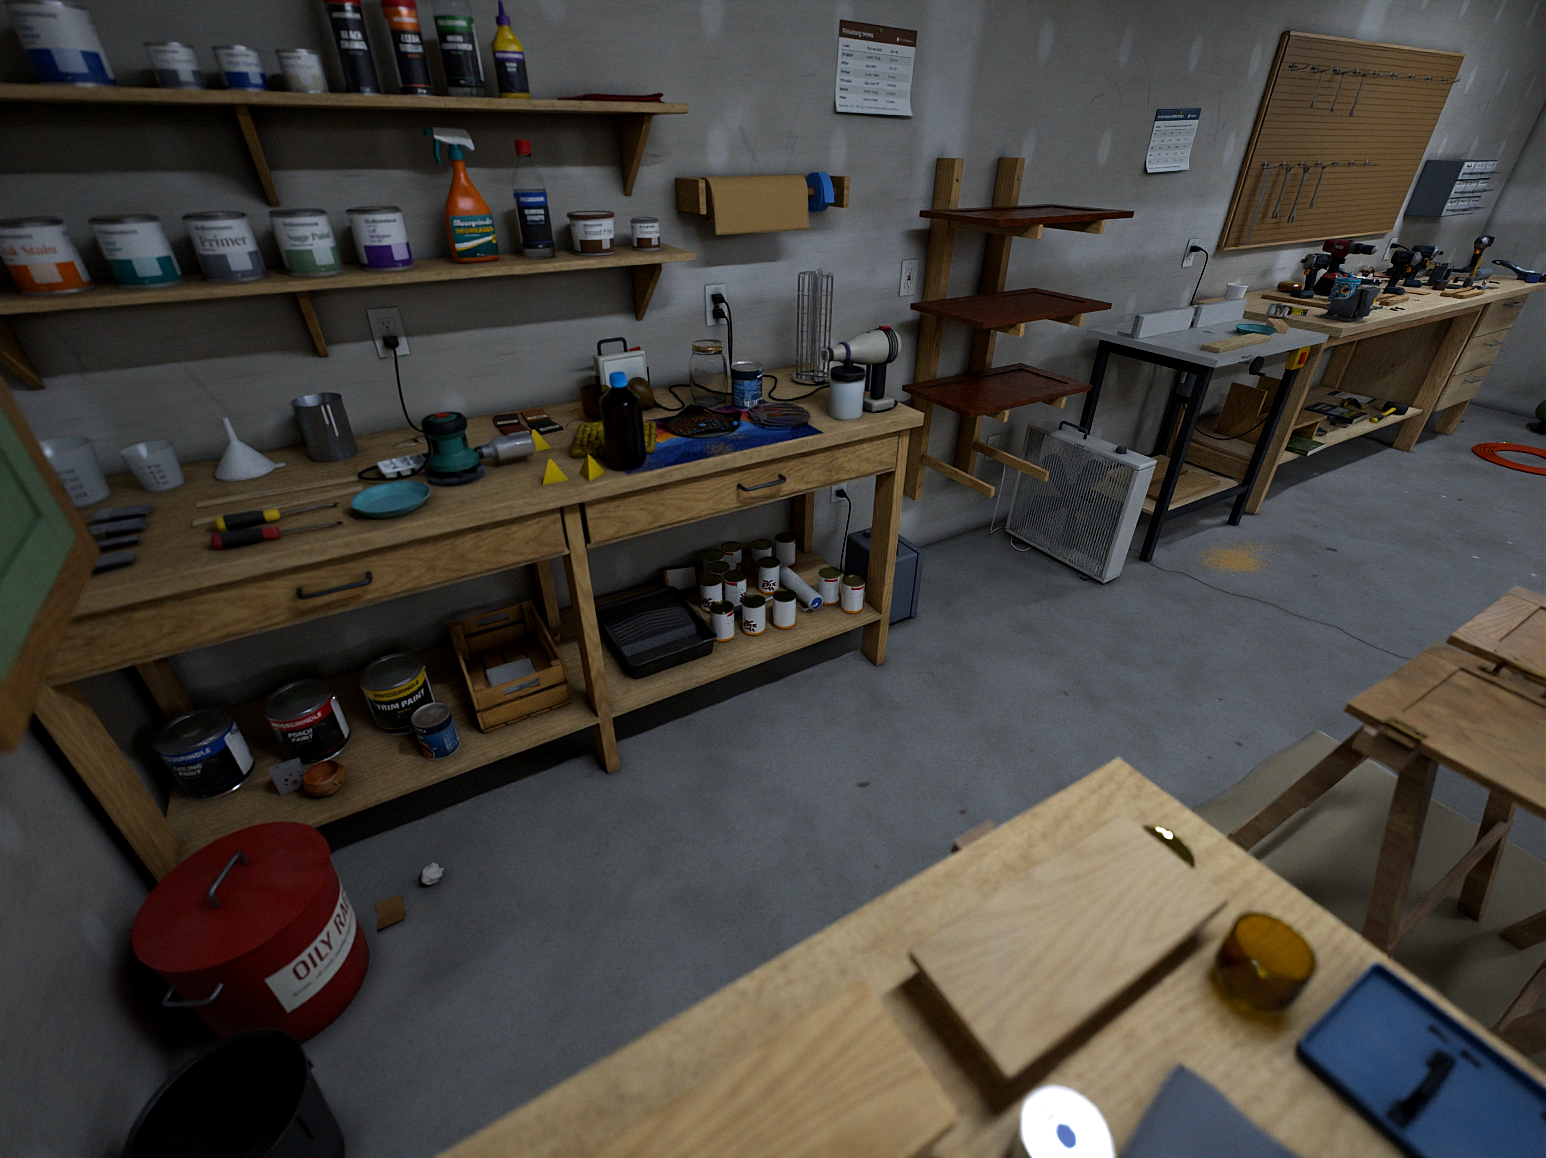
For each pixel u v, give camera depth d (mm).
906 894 892
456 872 1748
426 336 1788
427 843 1820
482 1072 1375
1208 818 1895
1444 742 1119
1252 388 3504
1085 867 848
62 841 1265
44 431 1502
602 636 2216
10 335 1388
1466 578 2948
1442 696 1219
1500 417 4676
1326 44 2989
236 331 1591
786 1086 651
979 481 2550
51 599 816
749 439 1789
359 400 1776
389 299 1712
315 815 1627
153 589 1221
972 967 745
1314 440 3613
